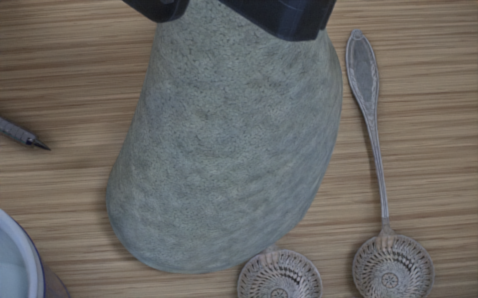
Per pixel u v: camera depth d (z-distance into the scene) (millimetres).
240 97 385
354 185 611
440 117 629
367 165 616
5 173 609
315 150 481
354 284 588
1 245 523
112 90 631
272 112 403
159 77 397
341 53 644
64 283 585
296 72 388
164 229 491
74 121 623
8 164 612
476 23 655
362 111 621
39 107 626
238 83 377
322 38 397
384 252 591
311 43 385
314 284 575
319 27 194
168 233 494
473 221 603
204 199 459
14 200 603
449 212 605
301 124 432
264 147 427
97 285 585
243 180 449
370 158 617
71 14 651
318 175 530
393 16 655
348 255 594
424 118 628
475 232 601
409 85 637
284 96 397
